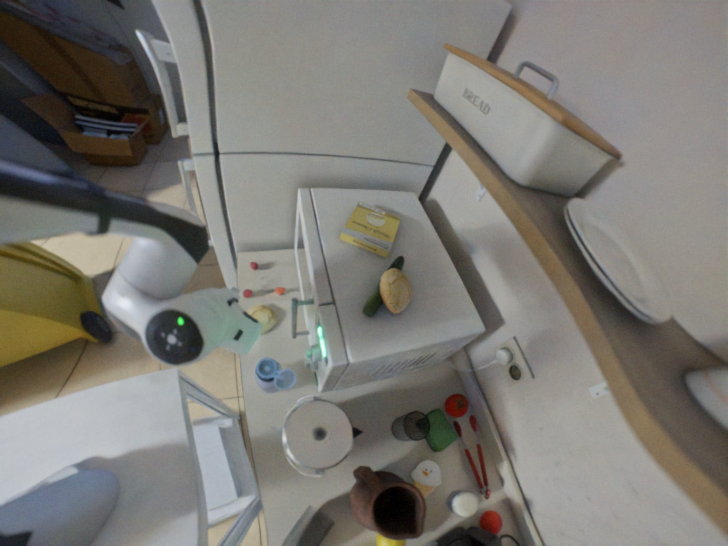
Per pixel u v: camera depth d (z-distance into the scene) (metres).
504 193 0.306
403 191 0.818
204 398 0.695
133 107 1.863
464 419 0.673
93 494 0.357
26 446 0.389
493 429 0.626
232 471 0.895
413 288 0.557
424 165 0.756
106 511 0.363
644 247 0.318
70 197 0.154
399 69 0.497
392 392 0.669
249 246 0.805
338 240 0.575
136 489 0.384
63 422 0.409
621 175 0.337
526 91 0.266
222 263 0.825
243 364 0.596
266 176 0.625
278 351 0.644
